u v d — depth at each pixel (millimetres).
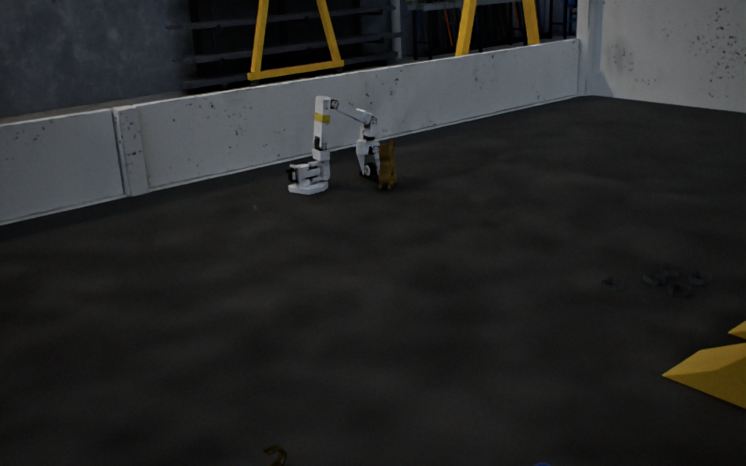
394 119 2816
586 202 1979
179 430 1071
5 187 2003
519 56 3178
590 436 1018
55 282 1609
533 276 1536
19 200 2033
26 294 1555
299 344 1300
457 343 1281
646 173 2215
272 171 2412
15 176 2013
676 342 1253
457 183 2197
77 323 1415
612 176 2200
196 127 2314
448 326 1341
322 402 1125
